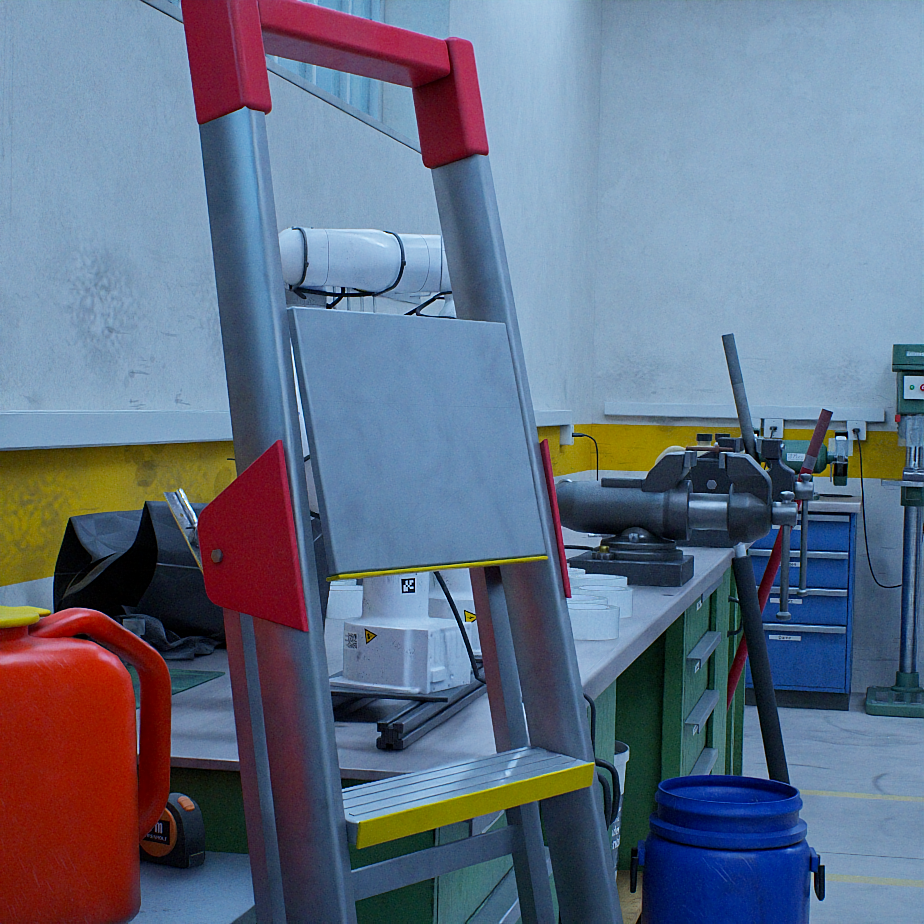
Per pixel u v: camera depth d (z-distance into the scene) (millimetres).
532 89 7011
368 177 4863
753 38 8456
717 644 4877
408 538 1785
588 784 1950
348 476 1734
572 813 1975
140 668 1740
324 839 1645
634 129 8581
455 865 1910
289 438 1694
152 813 1740
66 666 1599
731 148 8490
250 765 1703
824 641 7872
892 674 8398
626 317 8611
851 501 7901
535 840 2013
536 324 7230
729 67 8482
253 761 1701
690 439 8563
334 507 1710
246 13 1744
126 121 3323
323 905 1644
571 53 7824
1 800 1549
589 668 2736
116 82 3275
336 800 1660
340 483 1723
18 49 2905
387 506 1770
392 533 1768
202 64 1754
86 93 3155
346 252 2526
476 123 2011
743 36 8465
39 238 2998
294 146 4257
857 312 8390
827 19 8385
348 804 1701
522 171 6869
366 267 2530
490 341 1958
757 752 6906
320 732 1659
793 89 8424
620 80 8589
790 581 7896
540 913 2000
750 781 3760
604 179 8616
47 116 3012
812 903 4808
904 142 8327
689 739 4581
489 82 6269
